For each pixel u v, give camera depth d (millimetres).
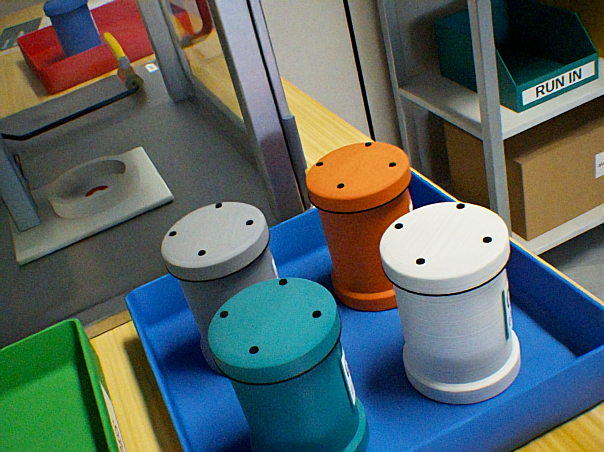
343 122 670
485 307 340
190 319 482
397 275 337
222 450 384
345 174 413
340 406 339
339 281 451
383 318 436
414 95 1706
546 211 1664
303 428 332
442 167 2002
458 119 1559
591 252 1813
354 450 350
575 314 377
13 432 437
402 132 1844
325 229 431
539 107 1512
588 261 1790
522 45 1746
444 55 1702
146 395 439
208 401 416
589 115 1665
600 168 1670
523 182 1598
